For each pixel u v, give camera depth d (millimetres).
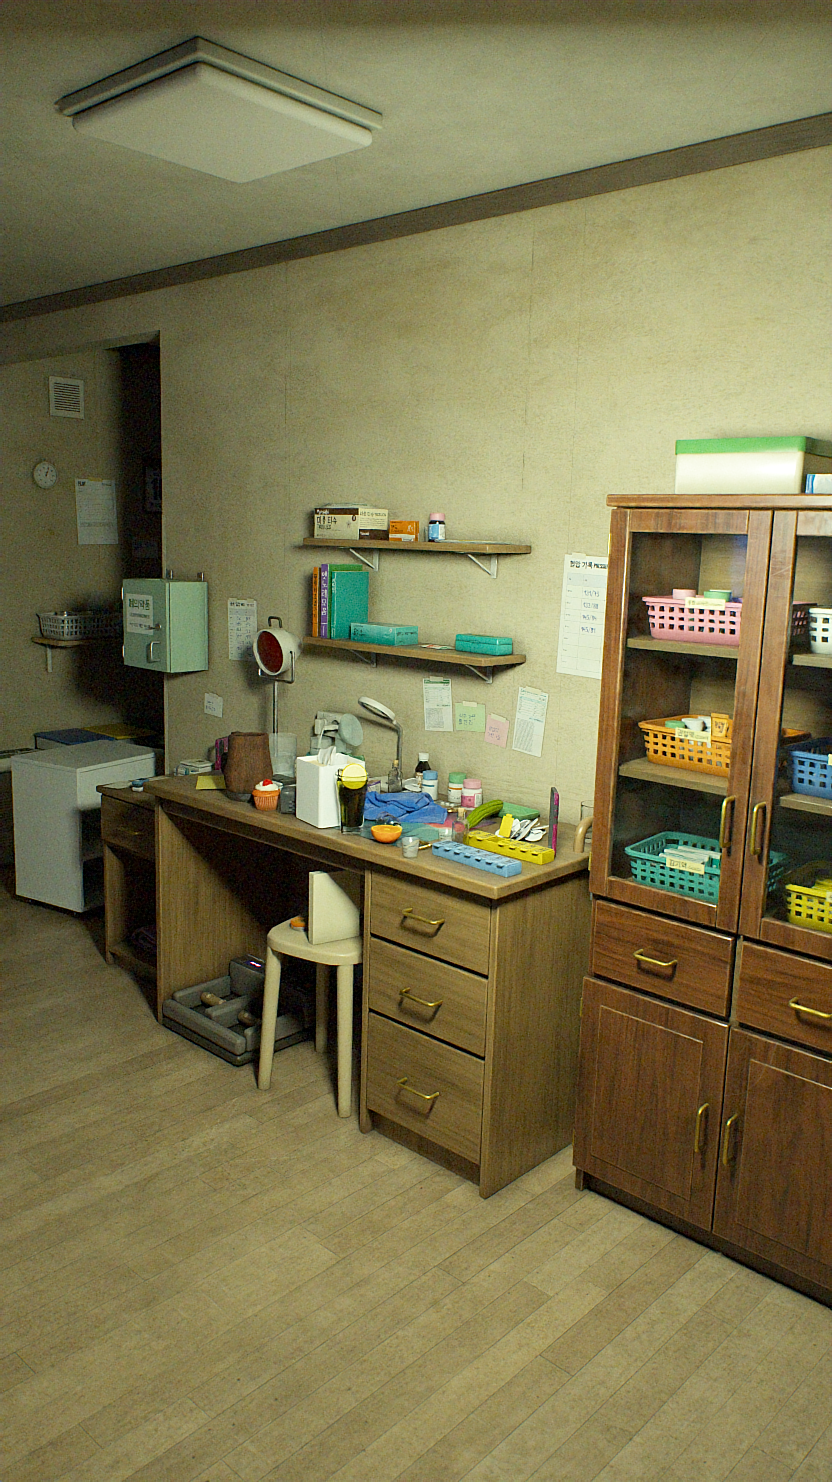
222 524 3681
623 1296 2178
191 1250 2276
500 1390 1928
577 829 2407
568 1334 2069
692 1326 2100
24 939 3951
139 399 5277
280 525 3486
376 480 3183
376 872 2599
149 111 2122
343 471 3270
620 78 2057
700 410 2484
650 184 2503
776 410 2367
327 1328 2065
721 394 2446
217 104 2076
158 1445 1790
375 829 2607
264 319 3426
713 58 1960
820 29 1838
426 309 2985
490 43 1928
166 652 3689
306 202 2891
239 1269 2222
